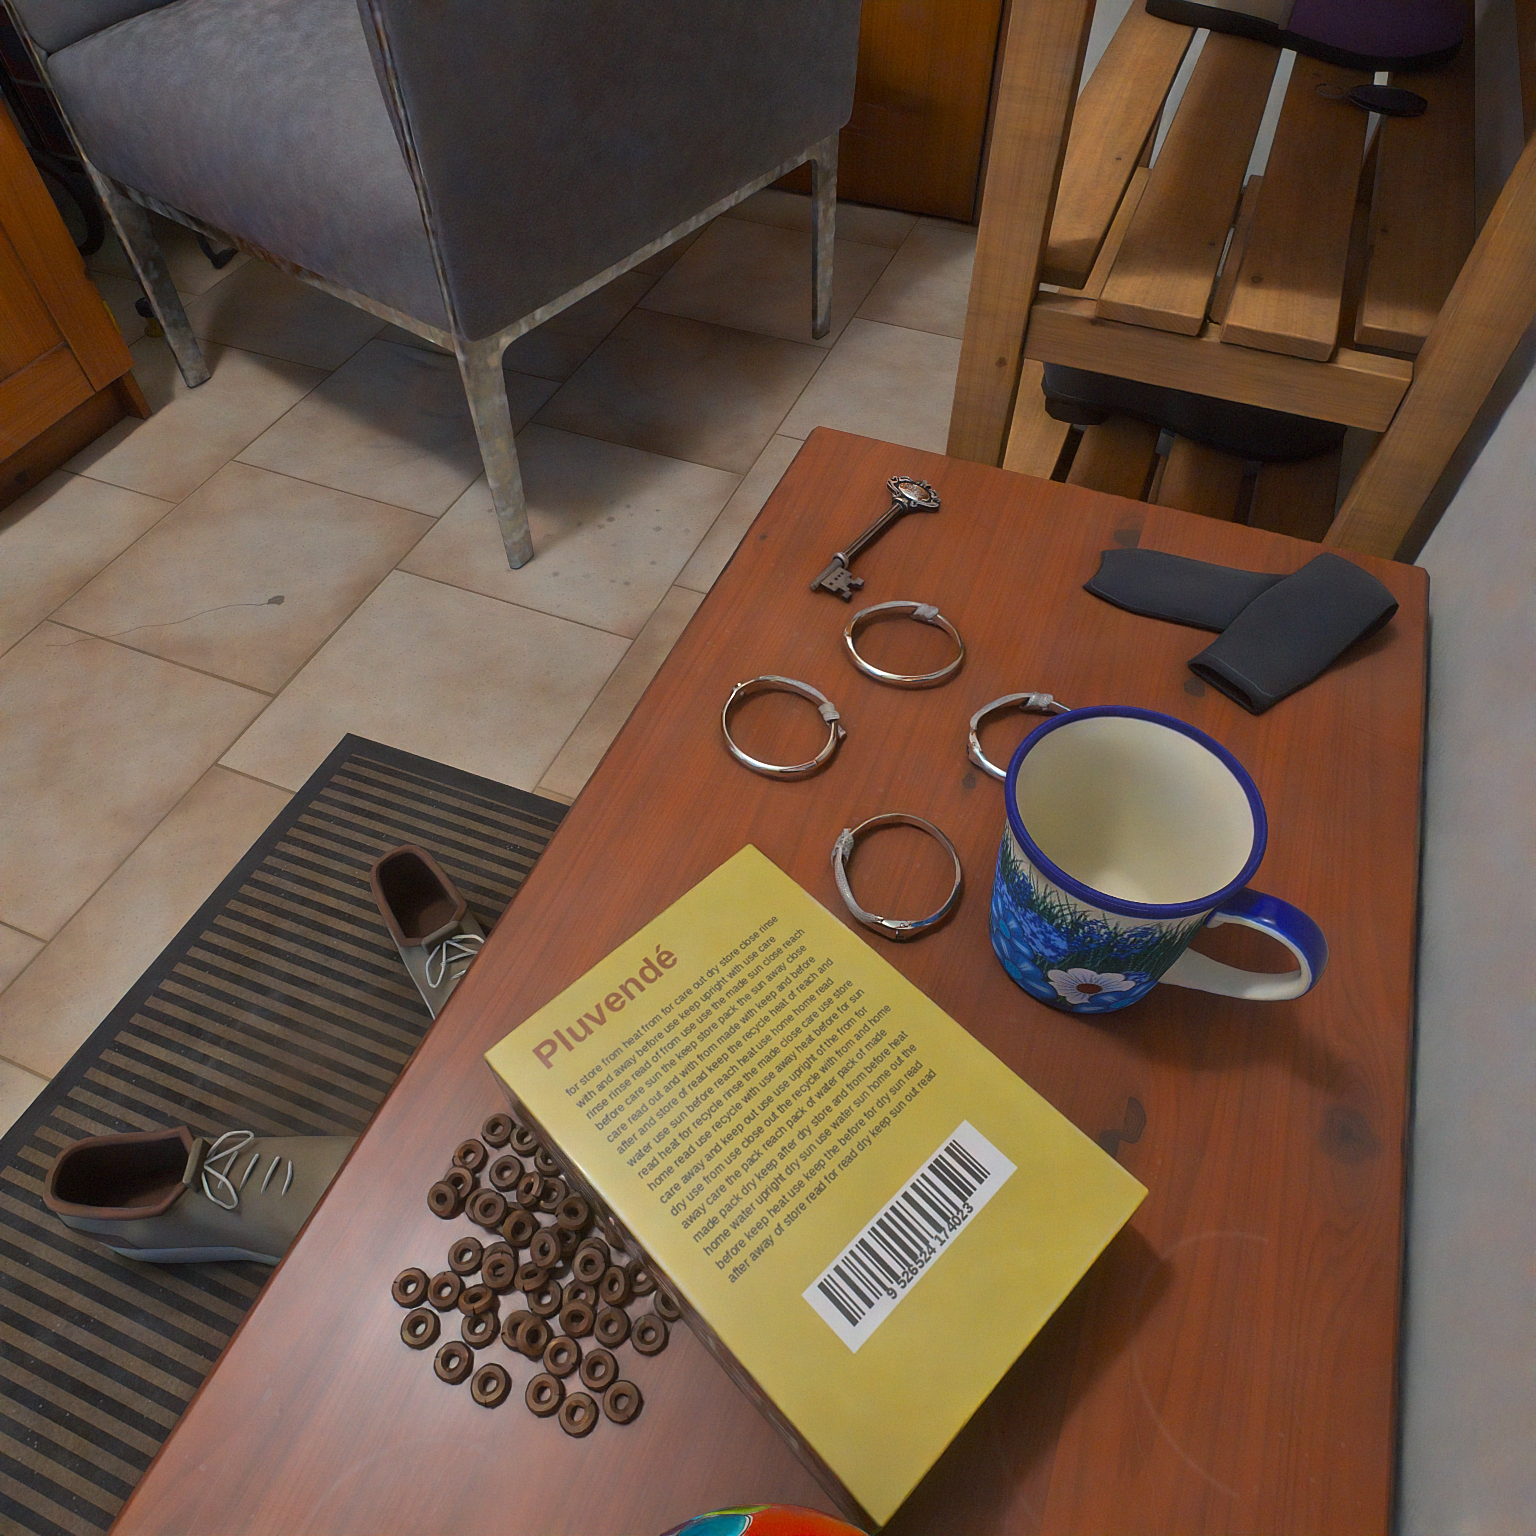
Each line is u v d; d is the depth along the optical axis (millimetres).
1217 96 859
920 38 1680
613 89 1066
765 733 548
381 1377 370
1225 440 936
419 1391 368
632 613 1275
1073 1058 441
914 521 651
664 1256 338
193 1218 763
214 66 1121
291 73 1080
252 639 1250
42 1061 933
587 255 1147
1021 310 691
